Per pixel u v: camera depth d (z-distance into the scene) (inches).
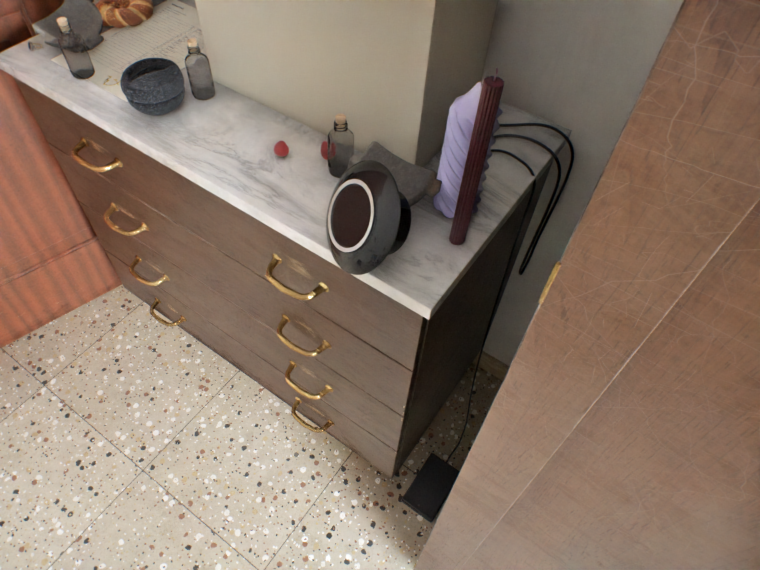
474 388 62.71
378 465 51.31
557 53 35.64
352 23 29.52
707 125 10.17
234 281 42.97
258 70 36.42
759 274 11.80
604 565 25.25
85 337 65.27
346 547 52.46
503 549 31.57
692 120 10.27
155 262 51.27
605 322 14.91
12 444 57.45
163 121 37.14
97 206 50.67
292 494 55.23
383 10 27.88
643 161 11.35
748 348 13.16
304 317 39.61
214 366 63.47
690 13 9.20
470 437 59.26
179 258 46.85
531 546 28.85
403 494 55.52
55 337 65.16
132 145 36.90
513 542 29.97
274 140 36.29
